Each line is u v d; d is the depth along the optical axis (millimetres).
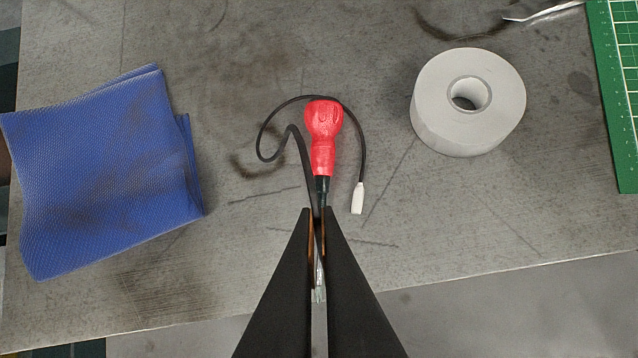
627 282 1120
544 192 381
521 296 1141
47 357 536
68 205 401
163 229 397
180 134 433
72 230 391
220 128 439
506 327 1123
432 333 1139
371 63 441
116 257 411
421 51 438
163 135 433
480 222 380
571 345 1092
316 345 1165
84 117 456
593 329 1097
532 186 384
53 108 461
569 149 390
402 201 394
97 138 443
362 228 391
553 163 388
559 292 1133
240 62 460
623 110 392
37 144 445
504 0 444
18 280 416
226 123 440
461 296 1158
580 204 375
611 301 1112
